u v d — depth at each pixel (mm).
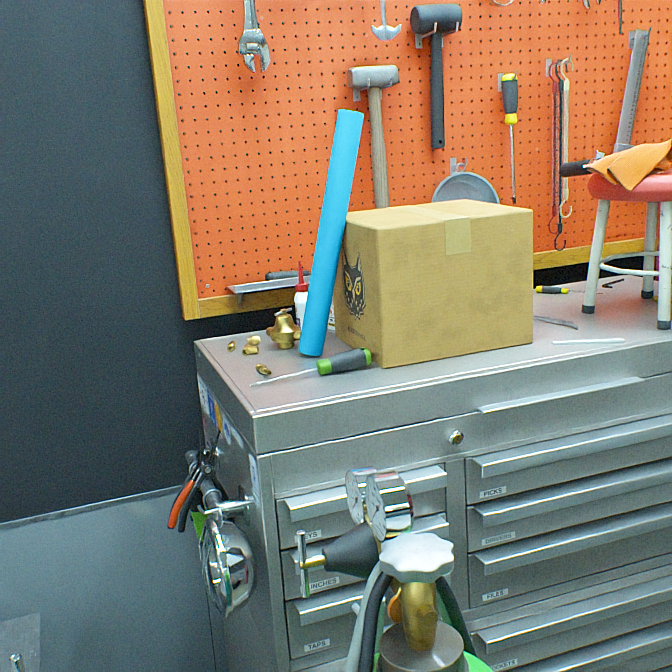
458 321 1453
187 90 1671
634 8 1979
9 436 1729
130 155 1683
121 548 1870
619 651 1575
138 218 1717
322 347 1526
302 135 1773
